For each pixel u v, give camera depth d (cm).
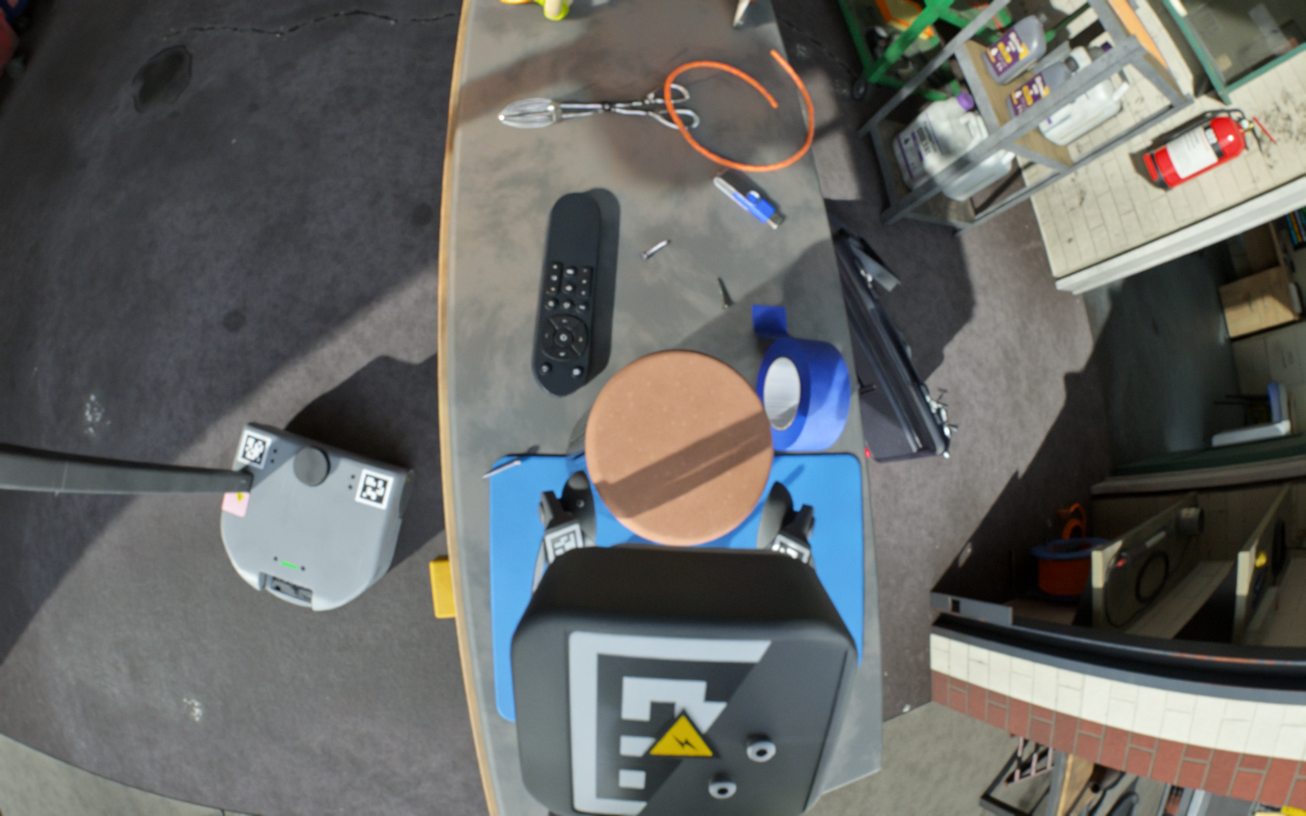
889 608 129.7
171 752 72.3
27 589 64.0
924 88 148.7
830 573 44.3
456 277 40.0
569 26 47.2
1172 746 55.2
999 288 163.9
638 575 8.0
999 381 155.7
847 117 156.8
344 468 85.9
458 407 38.4
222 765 76.8
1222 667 52.3
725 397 28.0
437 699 96.4
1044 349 166.8
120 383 85.1
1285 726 30.7
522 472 38.7
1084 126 100.2
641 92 47.9
